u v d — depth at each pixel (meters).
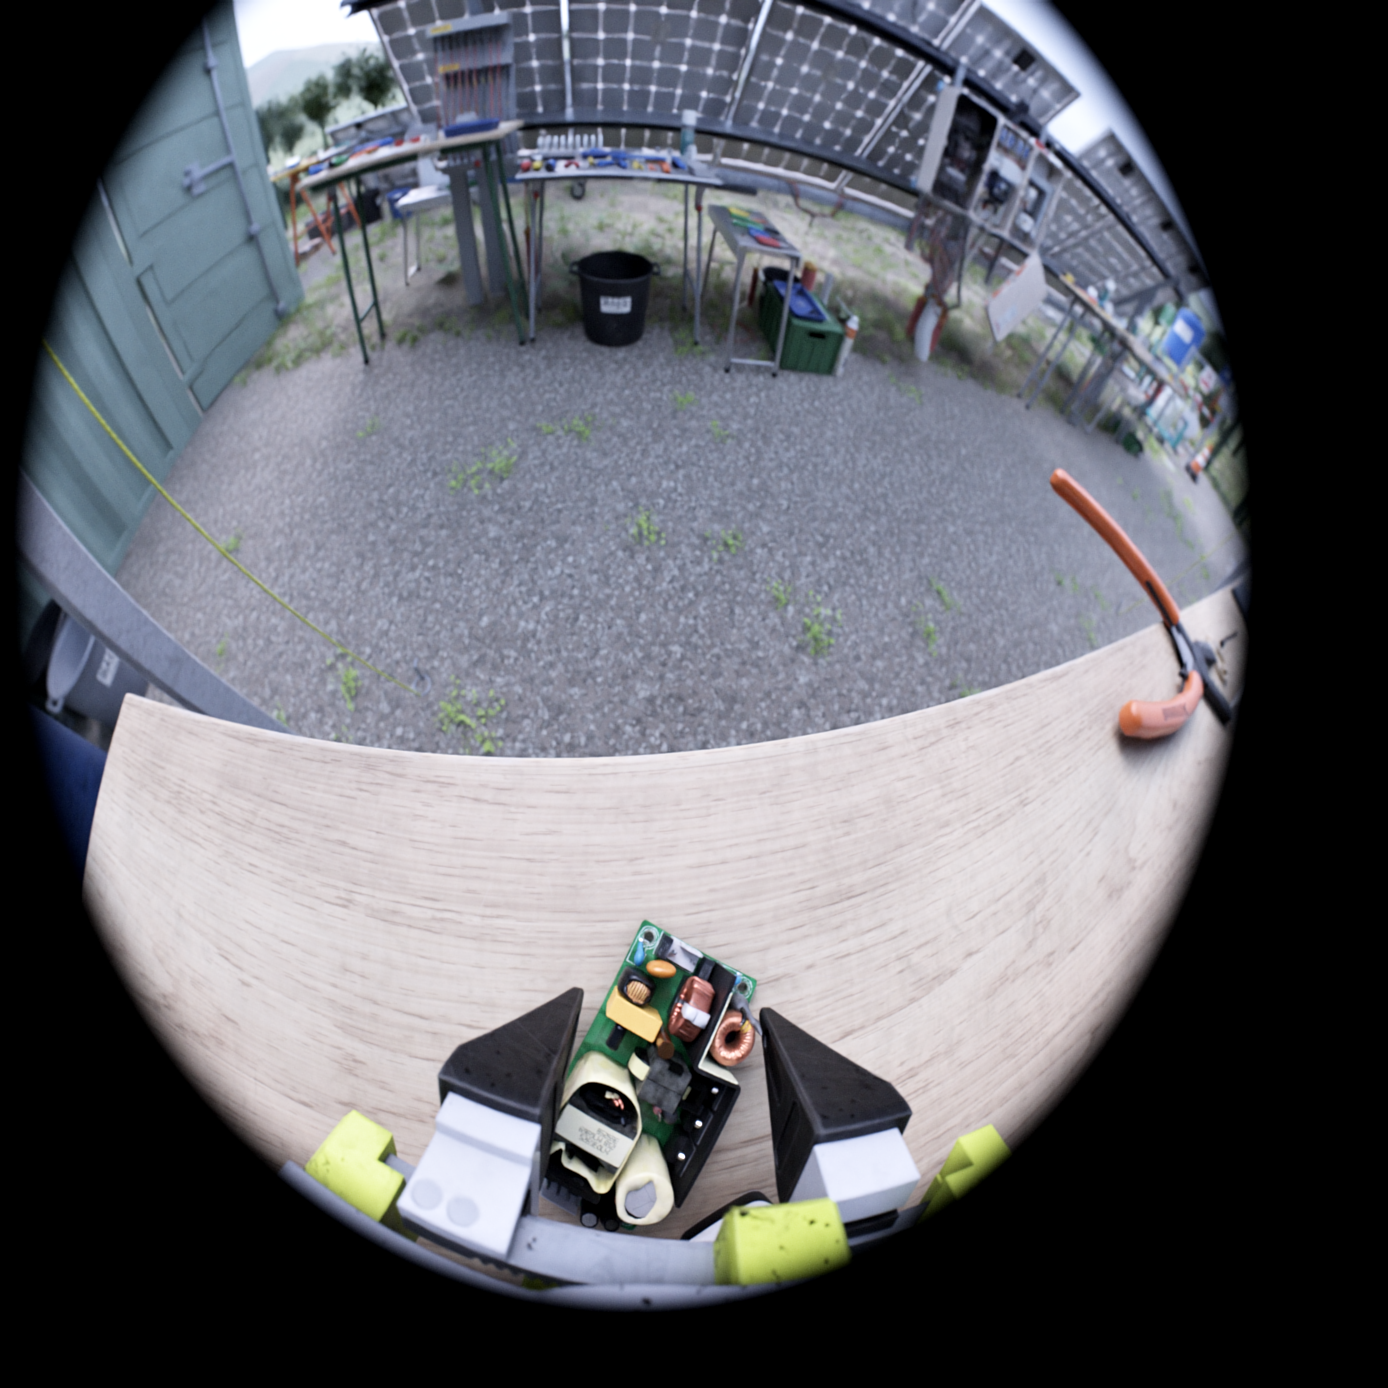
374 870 0.130
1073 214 1.629
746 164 2.294
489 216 1.813
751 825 0.152
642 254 2.468
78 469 0.767
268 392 1.678
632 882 0.139
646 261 1.767
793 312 1.690
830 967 0.120
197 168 1.057
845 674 1.047
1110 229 1.512
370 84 21.115
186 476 1.339
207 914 0.098
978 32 0.896
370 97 22.635
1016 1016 0.090
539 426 1.511
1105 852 0.121
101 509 0.923
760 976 0.120
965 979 0.107
